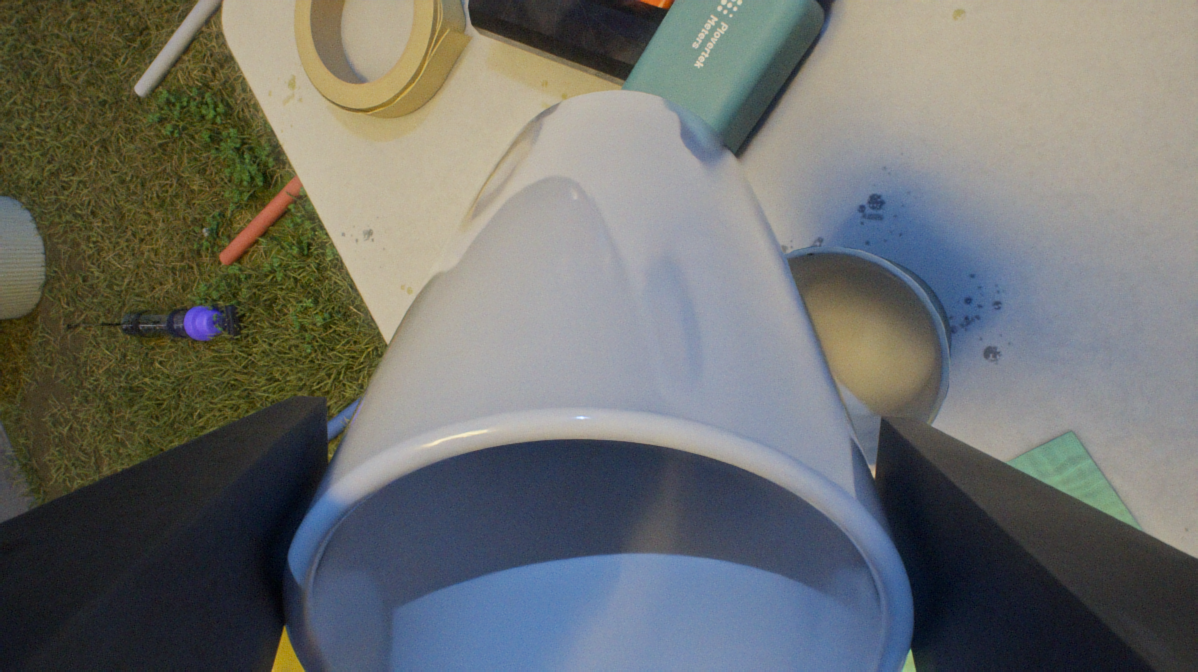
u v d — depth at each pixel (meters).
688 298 0.106
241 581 0.092
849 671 0.115
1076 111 0.313
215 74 1.580
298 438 0.109
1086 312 0.319
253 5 0.506
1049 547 0.080
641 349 0.094
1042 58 0.316
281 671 0.786
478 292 0.111
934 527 0.101
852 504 0.089
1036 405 0.331
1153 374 0.311
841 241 0.359
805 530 0.140
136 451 1.835
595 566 0.165
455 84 0.443
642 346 0.094
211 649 0.085
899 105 0.341
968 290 0.337
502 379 0.090
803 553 0.138
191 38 1.579
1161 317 0.308
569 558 0.166
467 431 0.085
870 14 0.343
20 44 1.862
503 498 0.170
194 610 0.081
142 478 0.089
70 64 1.786
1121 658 0.065
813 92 0.357
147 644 0.073
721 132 0.340
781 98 0.364
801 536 0.141
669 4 0.356
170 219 1.674
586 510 0.177
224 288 1.591
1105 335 0.317
